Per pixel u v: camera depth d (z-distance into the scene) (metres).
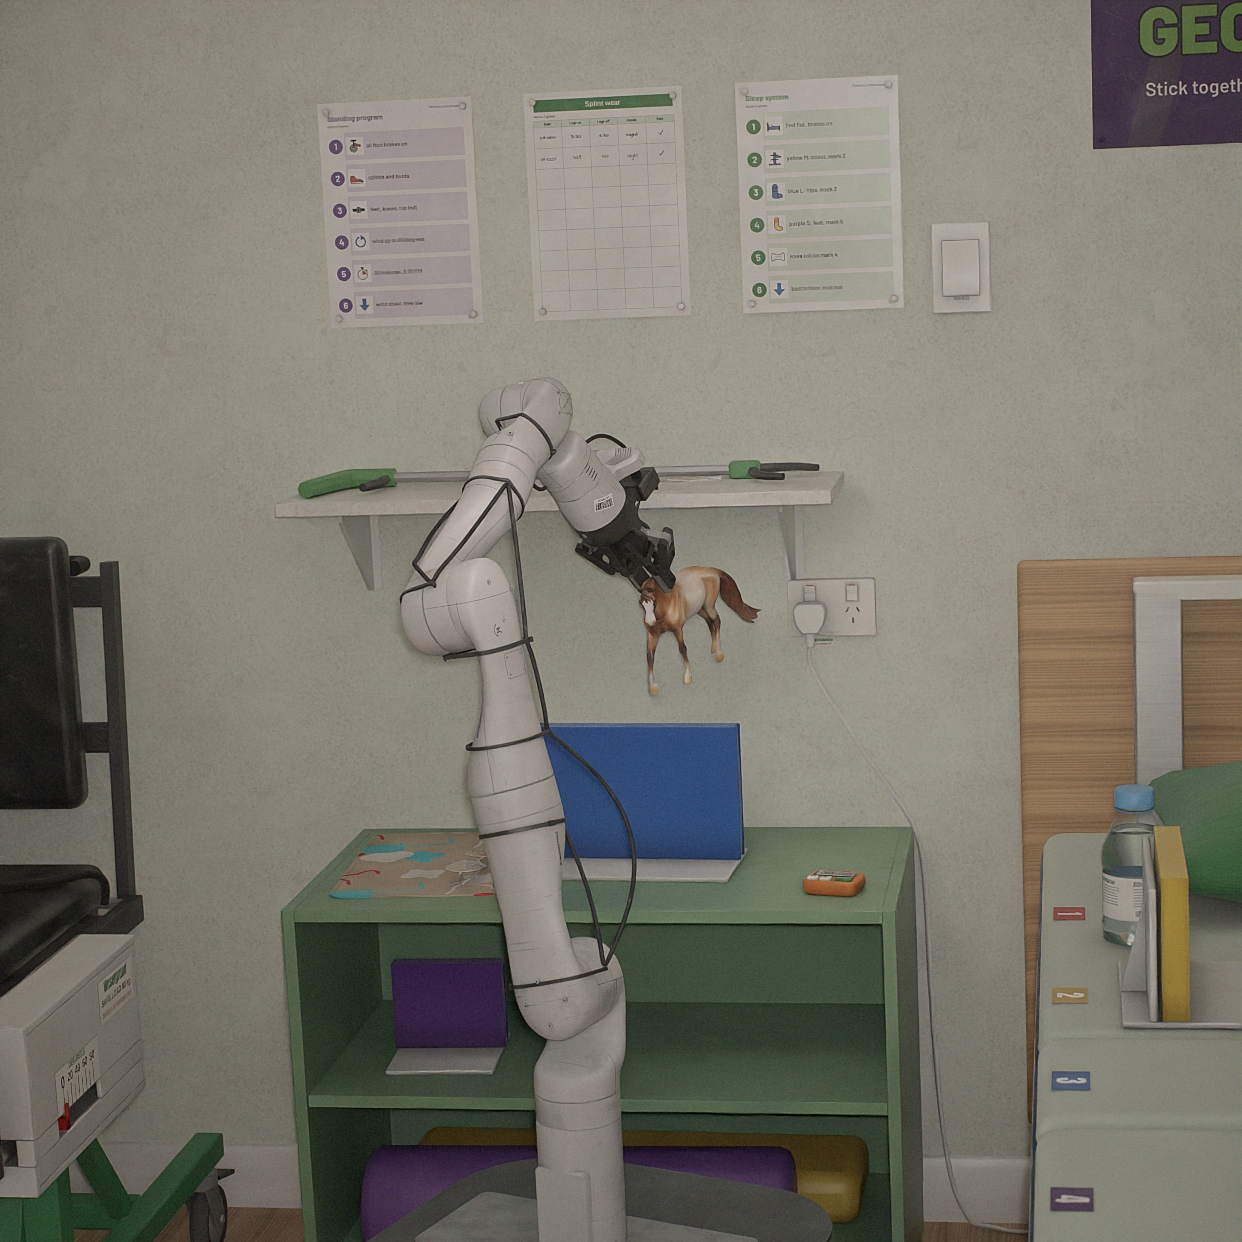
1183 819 3.009
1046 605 3.378
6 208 3.613
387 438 3.584
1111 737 3.395
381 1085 3.346
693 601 3.250
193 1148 3.583
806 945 3.580
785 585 3.532
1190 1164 2.222
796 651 3.545
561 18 3.447
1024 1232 3.576
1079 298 3.404
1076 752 3.405
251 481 3.626
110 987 3.070
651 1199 2.987
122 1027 3.108
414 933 3.667
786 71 3.413
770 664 3.554
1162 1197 2.155
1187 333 3.390
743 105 3.427
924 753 3.542
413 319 3.547
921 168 3.407
